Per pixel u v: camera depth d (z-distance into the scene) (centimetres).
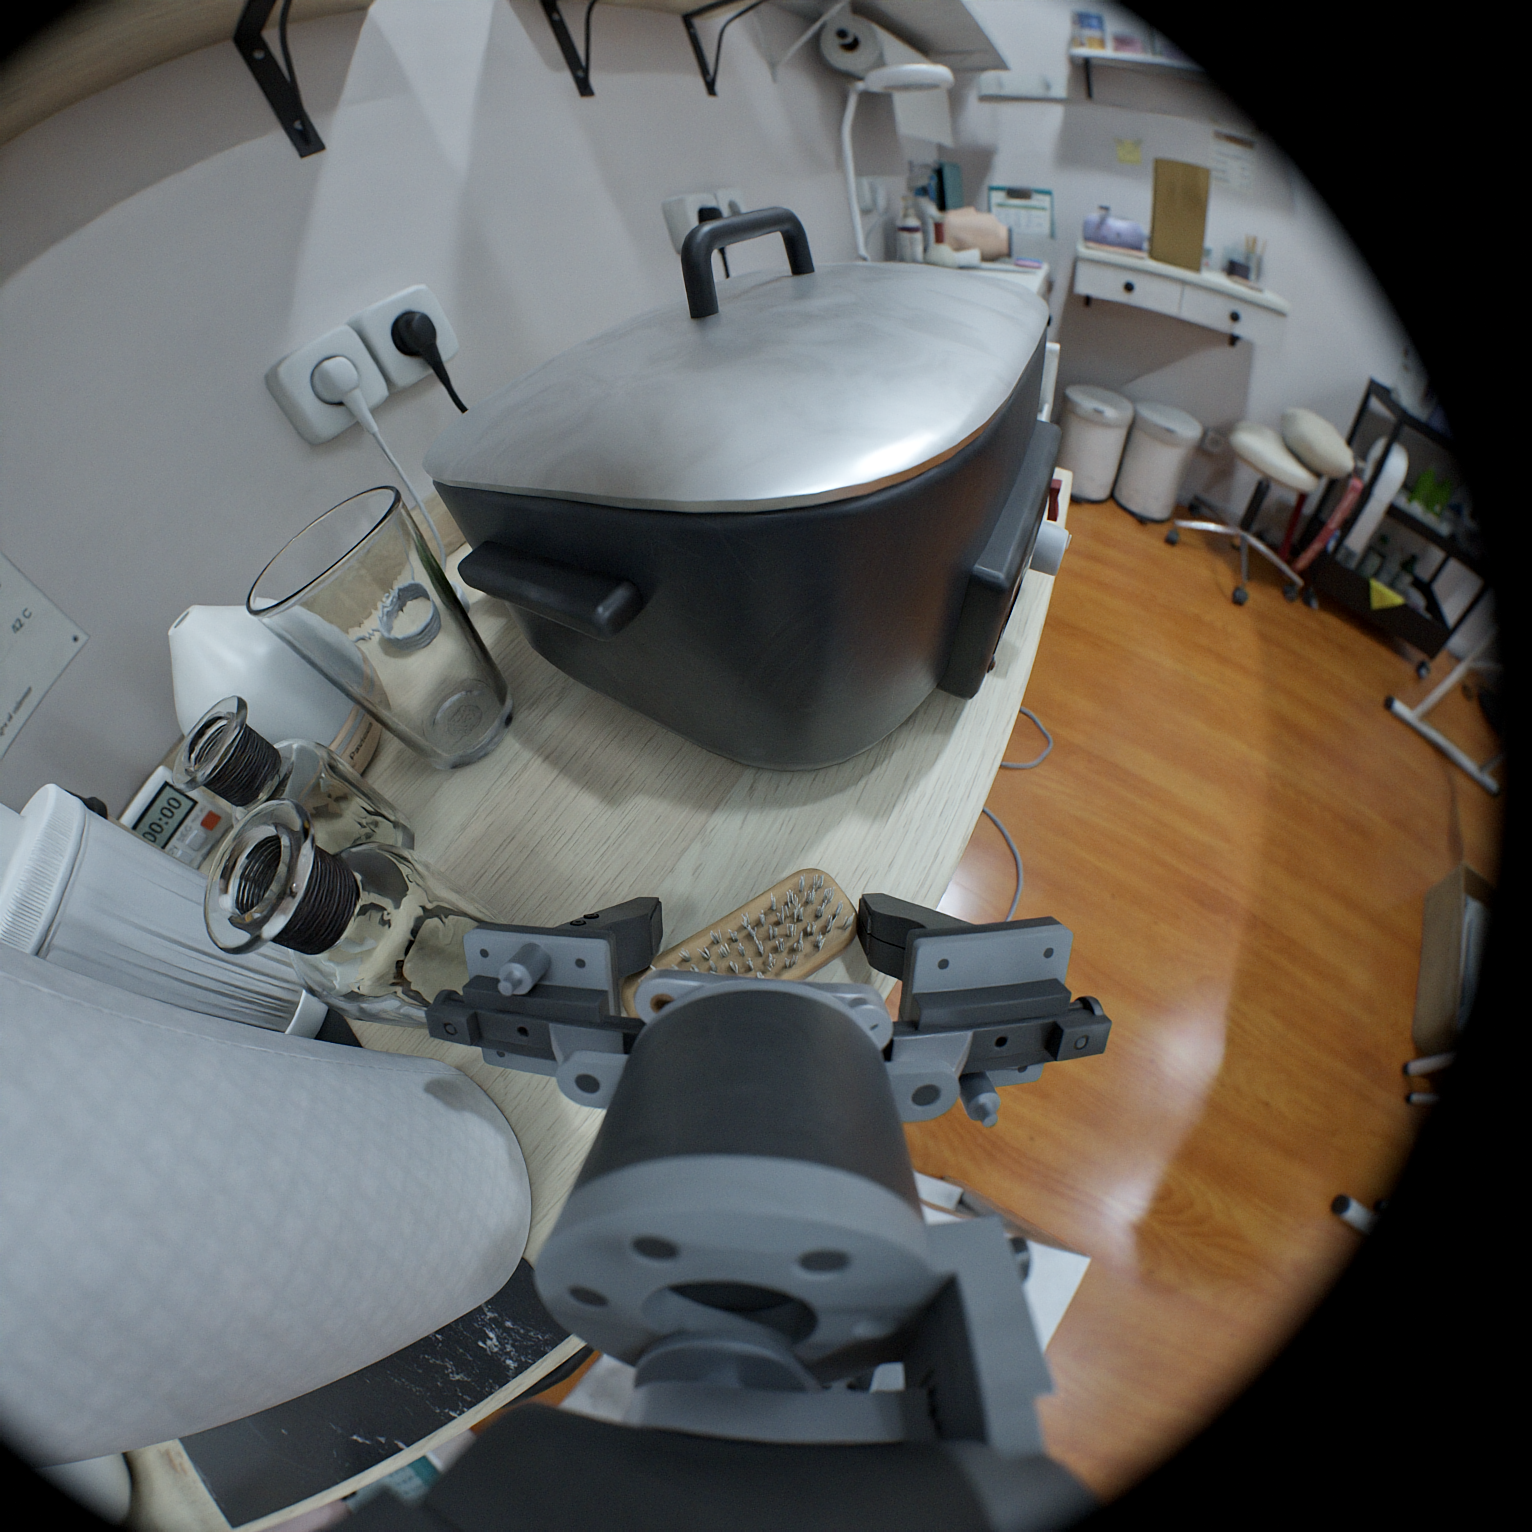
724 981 10.0
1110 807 80.0
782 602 12.8
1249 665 74.9
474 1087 18.7
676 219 43.9
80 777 30.5
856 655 14.2
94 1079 5.7
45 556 23.1
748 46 32.7
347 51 15.6
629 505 12.5
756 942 16.4
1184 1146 39.9
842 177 60.0
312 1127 9.8
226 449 30.1
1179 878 65.4
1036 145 57.3
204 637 24.1
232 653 24.6
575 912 22.8
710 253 14.6
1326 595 65.6
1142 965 61.8
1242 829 61.3
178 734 36.3
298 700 26.9
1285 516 72.9
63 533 23.5
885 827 20.0
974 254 67.8
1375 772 41.6
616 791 25.7
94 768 31.3
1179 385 82.3
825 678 15.0
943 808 19.4
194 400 26.4
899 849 19.2
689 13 25.0
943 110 48.5
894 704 16.9
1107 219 55.5
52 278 14.2
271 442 32.3
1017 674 21.2
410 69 19.5
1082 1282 36.0
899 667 15.3
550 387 17.0
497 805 27.8
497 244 35.3
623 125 33.8
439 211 30.1
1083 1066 58.4
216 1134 7.3
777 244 58.7
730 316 15.5
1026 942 9.2
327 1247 7.6
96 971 13.1
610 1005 12.6
